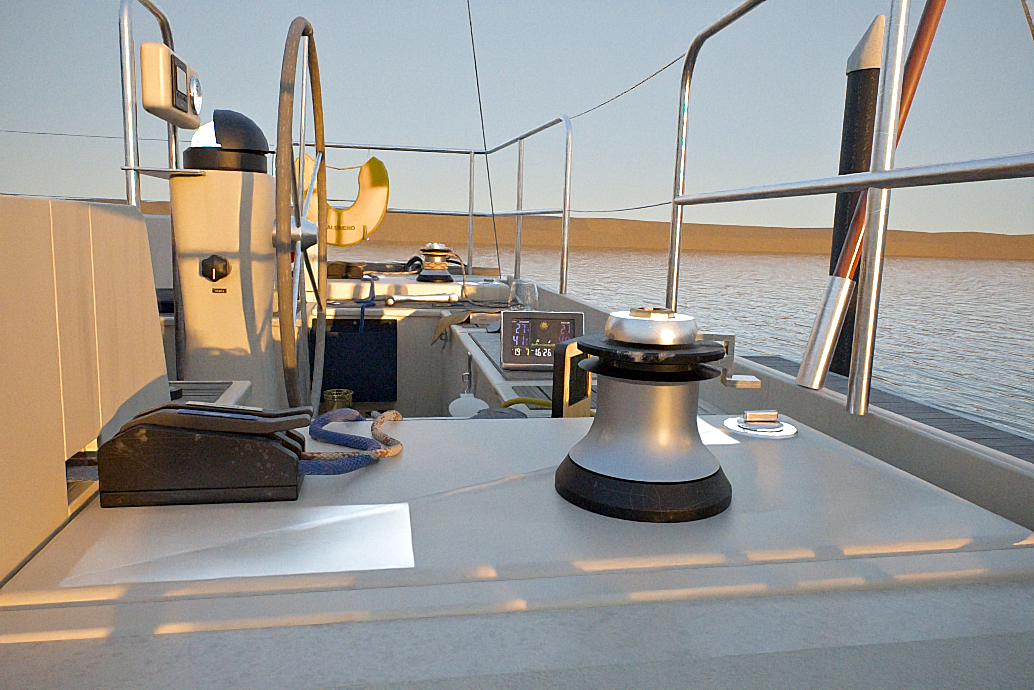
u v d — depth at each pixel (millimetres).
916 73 1000
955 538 579
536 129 2757
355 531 552
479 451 761
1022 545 582
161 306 2320
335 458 661
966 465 756
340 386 2598
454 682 385
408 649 416
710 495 607
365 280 2956
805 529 585
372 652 412
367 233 3634
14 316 484
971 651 436
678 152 1503
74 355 580
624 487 598
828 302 1029
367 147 3658
